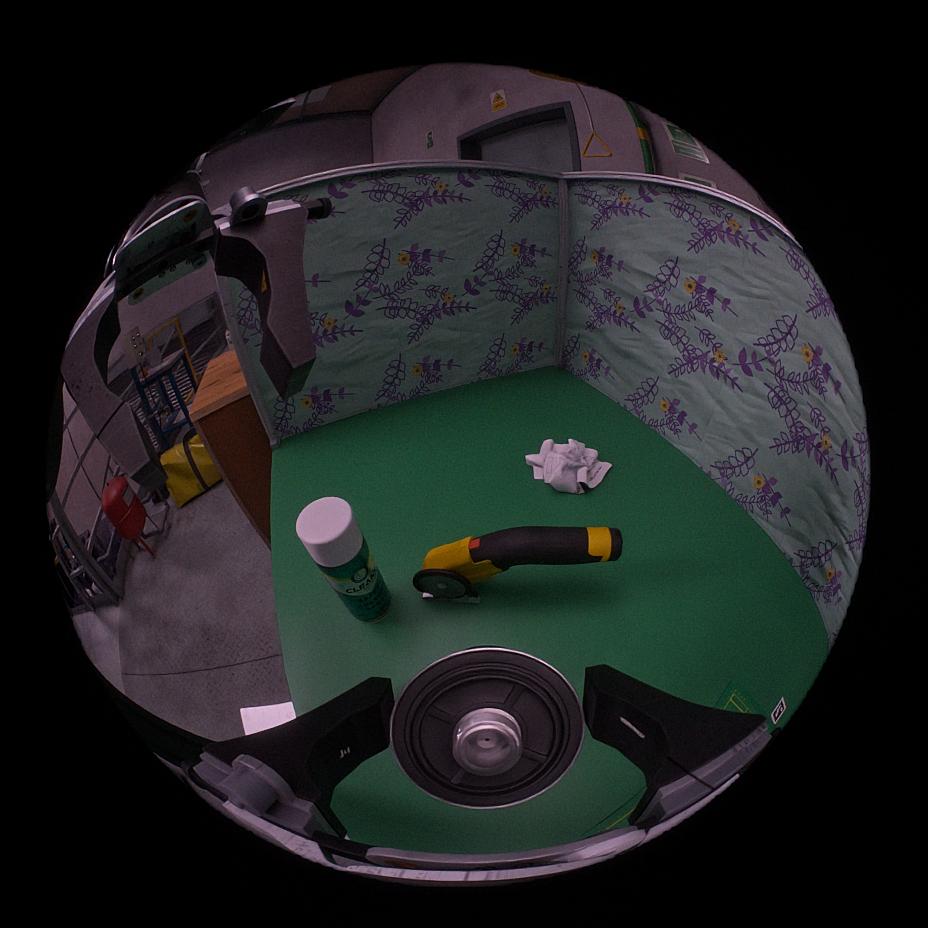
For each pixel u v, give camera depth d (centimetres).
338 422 78.4
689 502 52.2
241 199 7.2
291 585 45.3
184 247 7.2
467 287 71.0
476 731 9.0
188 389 481.1
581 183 53.5
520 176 54.8
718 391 48.8
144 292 7.6
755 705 21.3
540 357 92.4
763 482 43.2
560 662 35.3
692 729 5.3
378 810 21.3
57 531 51.4
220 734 69.9
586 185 52.6
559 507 54.3
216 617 110.6
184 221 6.2
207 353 463.3
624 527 49.9
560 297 80.2
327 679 34.6
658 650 34.0
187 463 156.5
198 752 14.0
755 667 26.5
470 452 66.3
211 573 128.1
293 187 39.4
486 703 10.9
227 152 196.4
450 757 9.9
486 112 122.6
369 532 52.7
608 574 43.9
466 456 65.5
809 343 23.8
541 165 144.1
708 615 35.8
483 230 62.5
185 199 5.1
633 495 54.9
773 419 37.8
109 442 5.1
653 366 62.9
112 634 84.8
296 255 9.5
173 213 5.0
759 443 42.4
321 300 59.7
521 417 74.8
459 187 53.4
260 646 103.3
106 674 56.5
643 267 53.1
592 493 56.0
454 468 63.1
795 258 15.8
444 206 55.7
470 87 104.2
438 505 56.3
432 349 78.1
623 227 51.6
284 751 6.1
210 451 82.9
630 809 17.2
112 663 68.6
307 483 62.4
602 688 9.4
